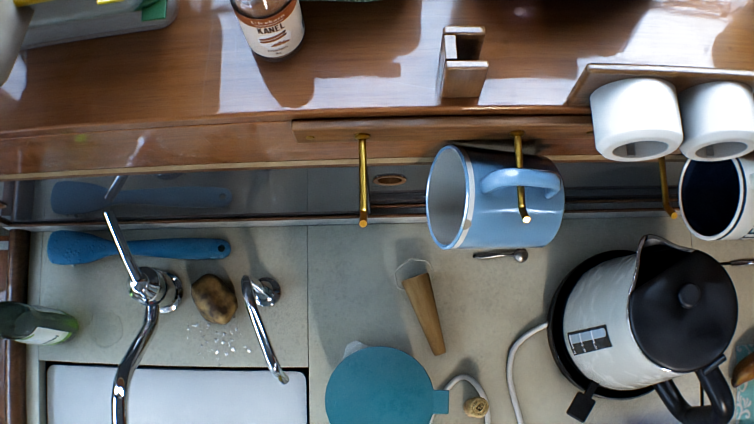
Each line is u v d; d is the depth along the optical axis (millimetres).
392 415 672
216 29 504
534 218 533
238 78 494
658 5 503
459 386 811
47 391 831
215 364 821
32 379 819
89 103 494
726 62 492
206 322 832
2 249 879
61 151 545
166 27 505
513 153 551
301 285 840
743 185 508
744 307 821
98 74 499
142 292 748
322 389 813
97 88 496
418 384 678
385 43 498
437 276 839
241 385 831
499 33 498
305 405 825
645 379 665
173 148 553
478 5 503
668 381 742
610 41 496
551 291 832
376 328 828
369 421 671
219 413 824
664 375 626
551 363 814
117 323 834
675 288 608
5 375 803
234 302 819
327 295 837
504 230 531
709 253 837
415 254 845
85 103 494
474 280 837
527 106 486
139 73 498
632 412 798
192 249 834
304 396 827
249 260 848
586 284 754
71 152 549
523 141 557
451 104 487
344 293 837
